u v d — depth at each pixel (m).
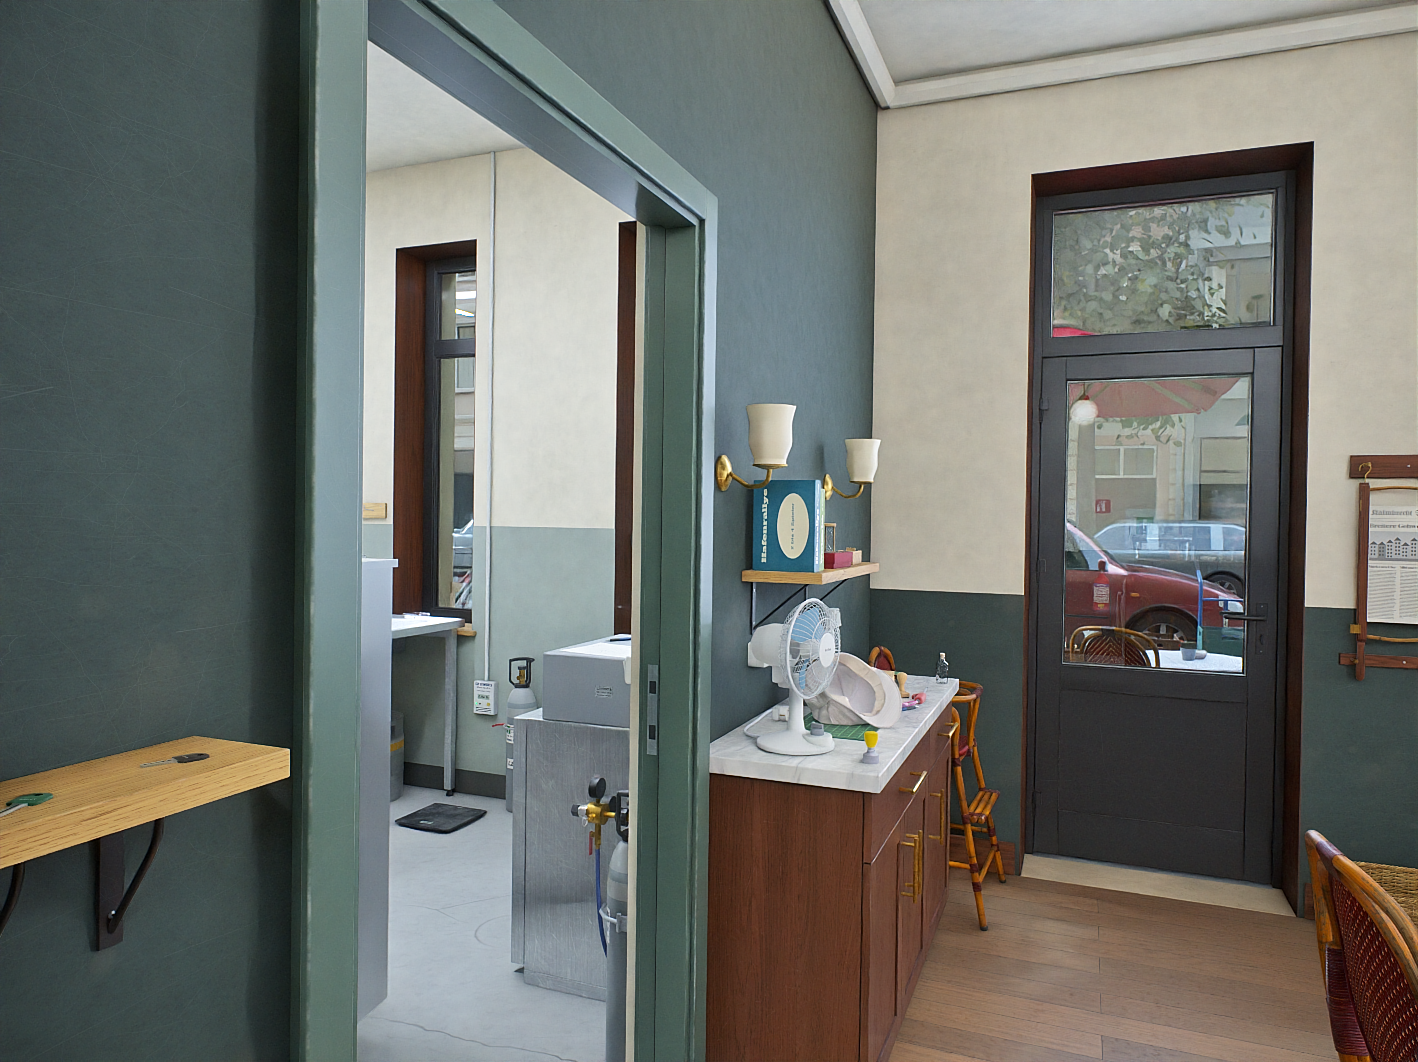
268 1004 1.051
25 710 0.804
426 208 4.790
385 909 2.500
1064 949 3.090
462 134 4.421
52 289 0.819
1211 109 3.463
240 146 0.997
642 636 2.096
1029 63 3.630
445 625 4.565
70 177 0.832
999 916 3.340
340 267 1.047
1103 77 3.599
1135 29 3.395
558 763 2.767
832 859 2.071
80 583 0.846
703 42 2.170
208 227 0.963
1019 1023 2.630
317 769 1.028
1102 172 3.663
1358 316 3.295
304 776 1.022
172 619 0.932
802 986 2.098
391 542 4.881
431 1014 2.634
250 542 1.018
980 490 3.776
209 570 0.971
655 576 2.077
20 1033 0.805
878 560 3.931
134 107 0.886
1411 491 3.239
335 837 1.054
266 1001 1.048
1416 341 3.232
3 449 0.784
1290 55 3.368
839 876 2.065
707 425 2.063
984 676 3.773
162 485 0.920
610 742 2.702
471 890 3.505
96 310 0.856
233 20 0.986
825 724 2.489
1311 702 3.352
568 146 1.598
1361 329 3.291
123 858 0.881
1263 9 3.251
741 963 2.152
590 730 2.727
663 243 2.066
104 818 0.735
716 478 2.287
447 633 4.655
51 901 0.827
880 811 2.123
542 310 4.536
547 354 4.527
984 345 3.768
